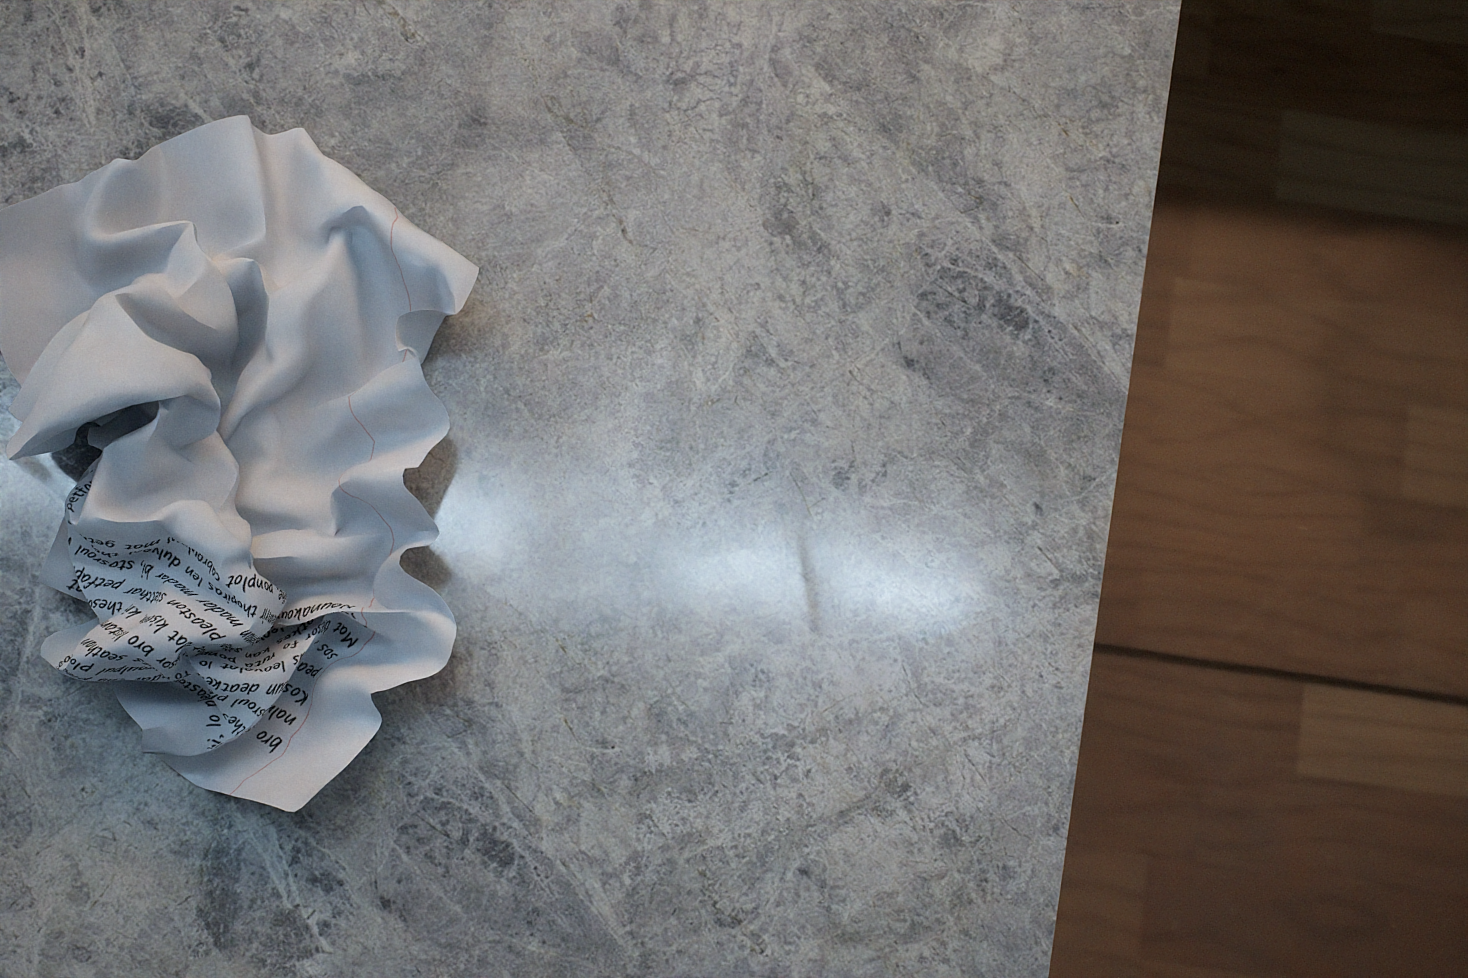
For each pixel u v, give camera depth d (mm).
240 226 744
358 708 710
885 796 721
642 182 762
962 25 775
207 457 718
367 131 763
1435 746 1537
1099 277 758
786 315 753
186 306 717
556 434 743
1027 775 723
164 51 768
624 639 730
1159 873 1515
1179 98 1629
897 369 750
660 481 741
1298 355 1591
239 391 727
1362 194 1617
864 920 713
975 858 717
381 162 761
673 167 763
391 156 762
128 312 704
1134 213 763
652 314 752
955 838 719
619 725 724
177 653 687
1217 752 1533
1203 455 1575
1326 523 1567
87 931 708
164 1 772
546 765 721
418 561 734
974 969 710
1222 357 1590
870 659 730
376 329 745
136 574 710
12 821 714
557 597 732
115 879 711
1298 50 1638
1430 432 1582
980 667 730
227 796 717
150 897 710
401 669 712
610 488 740
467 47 770
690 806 719
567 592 732
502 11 773
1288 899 1514
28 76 765
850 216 760
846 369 750
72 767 718
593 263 755
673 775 721
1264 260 1605
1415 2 1648
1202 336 1593
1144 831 1521
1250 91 1631
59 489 736
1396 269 1606
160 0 772
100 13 770
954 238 760
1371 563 1562
